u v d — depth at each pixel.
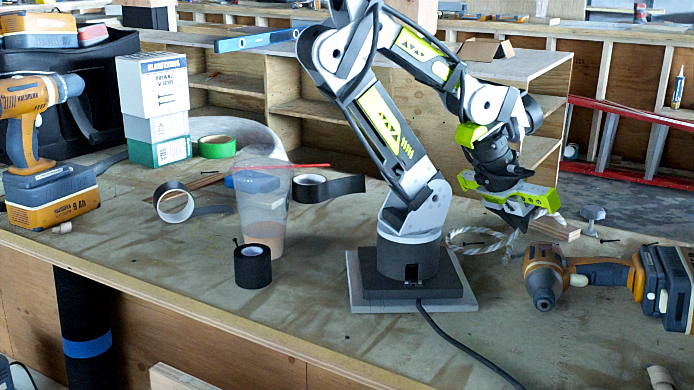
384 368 0.770
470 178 1.033
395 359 0.786
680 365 0.779
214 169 1.466
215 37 3.547
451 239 1.117
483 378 0.752
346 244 1.095
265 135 2.719
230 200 1.284
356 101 0.805
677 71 4.202
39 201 1.120
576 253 1.069
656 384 0.725
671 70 4.219
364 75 0.743
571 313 0.890
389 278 0.925
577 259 0.939
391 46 0.794
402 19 0.772
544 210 1.049
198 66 3.679
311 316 0.878
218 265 1.018
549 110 2.898
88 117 1.509
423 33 0.789
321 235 1.129
